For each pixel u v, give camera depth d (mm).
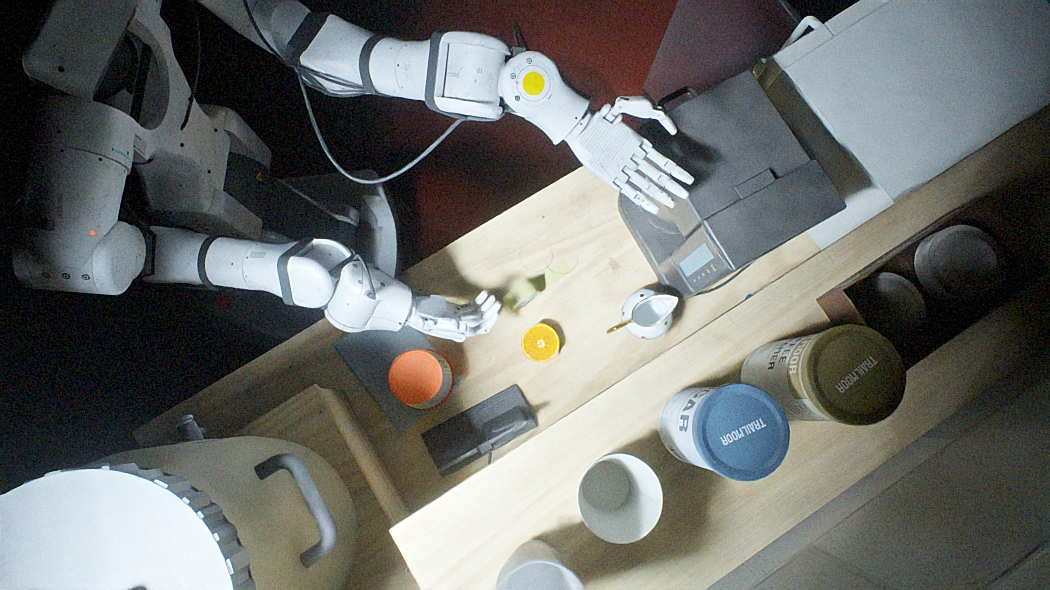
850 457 675
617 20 2318
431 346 1158
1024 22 1022
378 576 922
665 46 1973
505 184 2178
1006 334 706
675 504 662
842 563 545
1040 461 512
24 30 1464
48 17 639
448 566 646
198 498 573
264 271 934
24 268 707
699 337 700
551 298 1183
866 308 685
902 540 524
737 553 653
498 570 646
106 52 669
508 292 1184
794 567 587
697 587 646
